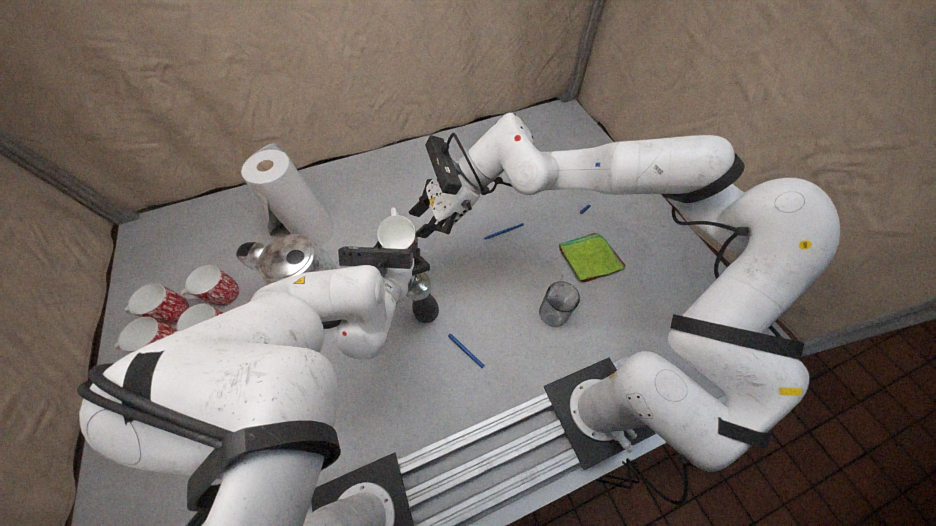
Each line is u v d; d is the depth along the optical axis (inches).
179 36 29.71
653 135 40.97
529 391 30.78
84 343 32.57
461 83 43.90
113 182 38.10
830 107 24.84
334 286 17.49
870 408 59.93
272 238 39.50
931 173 21.35
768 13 26.64
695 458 17.34
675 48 34.85
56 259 32.40
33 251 30.60
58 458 27.34
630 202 41.86
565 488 27.16
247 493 6.50
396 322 34.20
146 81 31.56
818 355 64.69
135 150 35.96
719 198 21.38
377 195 42.72
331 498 25.65
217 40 31.12
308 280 17.94
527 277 36.68
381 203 42.06
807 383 15.98
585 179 24.21
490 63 43.56
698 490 54.04
